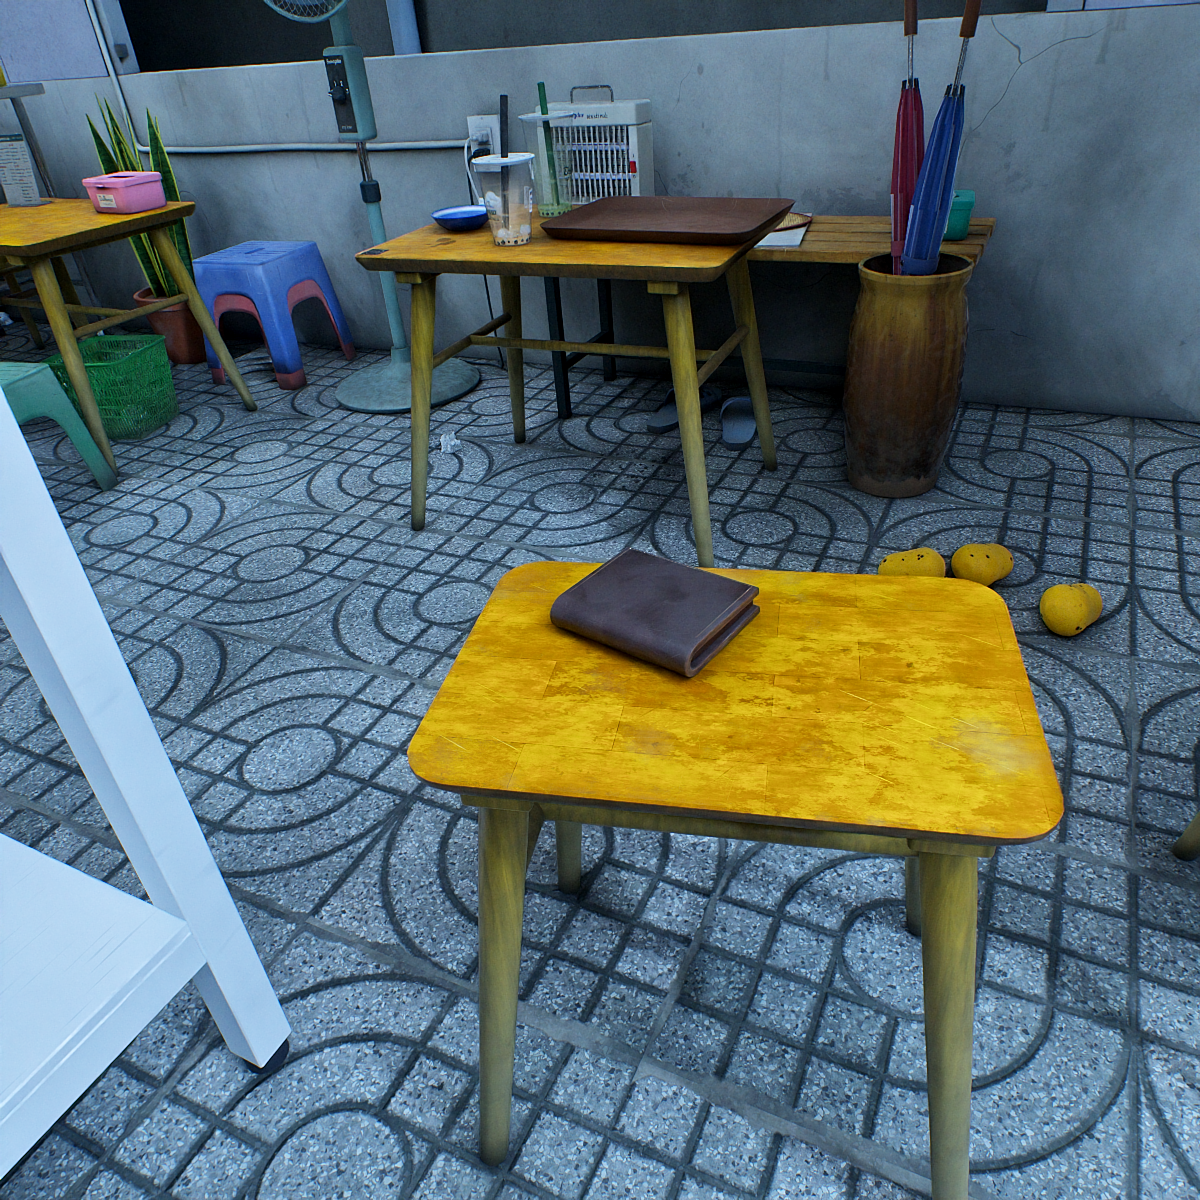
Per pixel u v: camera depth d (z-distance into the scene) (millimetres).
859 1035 842
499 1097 724
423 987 916
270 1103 828
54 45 2637
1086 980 872
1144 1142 749
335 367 2605
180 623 1521
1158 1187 721
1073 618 1280
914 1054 824
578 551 1627
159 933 710
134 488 1997
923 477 1680
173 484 2000
